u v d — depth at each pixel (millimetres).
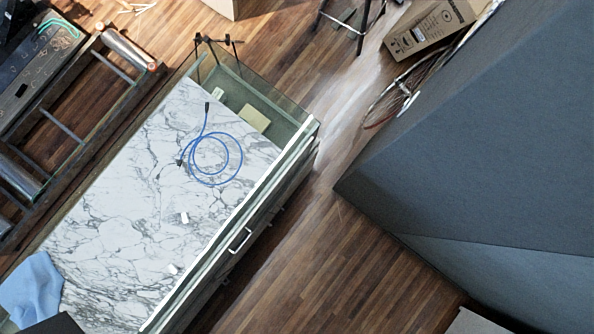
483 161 693
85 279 1310
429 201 1149
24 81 2247
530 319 1637
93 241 1325
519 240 912
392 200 1482
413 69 2447
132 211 1338
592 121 429
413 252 2253
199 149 1364
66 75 2309
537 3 462
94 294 1305
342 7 2494
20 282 1309
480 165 715
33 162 2309
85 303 1301
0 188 2289
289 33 2472
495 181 730
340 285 2289
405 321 2266
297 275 2295
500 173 688
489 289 1687
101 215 1336
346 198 2283
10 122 2228
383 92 2410
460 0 1702
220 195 1345
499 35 559
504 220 869
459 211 1036
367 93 2427
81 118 2402
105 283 1309
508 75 459
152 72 2288
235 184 1350
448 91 635
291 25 2478
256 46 2461
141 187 1348
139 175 1353
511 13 608
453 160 779
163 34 2468
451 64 937
